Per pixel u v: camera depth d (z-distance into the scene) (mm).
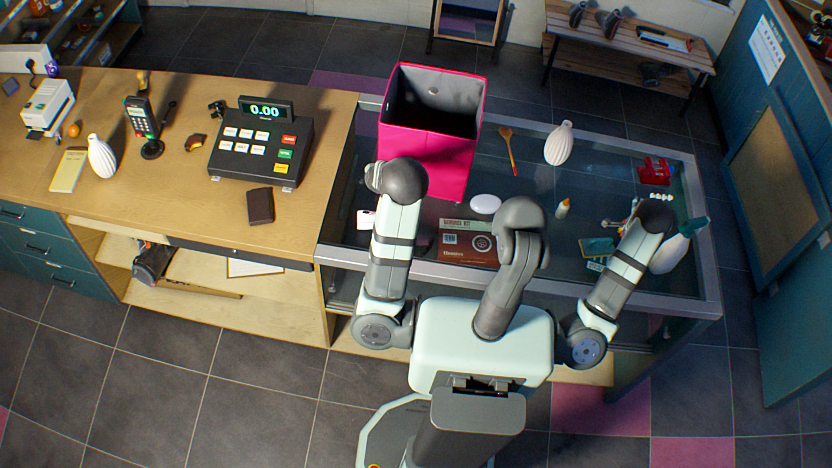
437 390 1029
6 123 1780
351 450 2154
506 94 3439
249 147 1710
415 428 1999
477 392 1050
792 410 2329
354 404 2272
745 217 2795
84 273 2081
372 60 3519
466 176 1628
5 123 1780
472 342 1040
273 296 2007
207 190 1677
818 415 2306
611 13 3085
